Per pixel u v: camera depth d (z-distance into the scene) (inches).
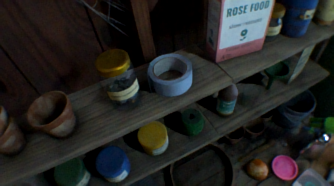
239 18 18.00
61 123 15.43
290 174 35.83
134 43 24.04
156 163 27.22
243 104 31.75
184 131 28.27
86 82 25.59
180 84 18.12
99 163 24.86
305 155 37.50
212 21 18.94
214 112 31.41
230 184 35.76
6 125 14.98
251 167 36.14
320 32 23.12
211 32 19.93
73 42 21.26
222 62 21.44
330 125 26.90
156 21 24.01
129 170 26.67
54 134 16.23
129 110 18.71
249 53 21.89
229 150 40.89
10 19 16.82
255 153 38.84
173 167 39.54
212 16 18.61
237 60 21.38
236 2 16.68
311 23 24.48
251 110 30.87
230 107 28.53
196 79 20.28
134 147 29.11
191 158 40.78
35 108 16.41
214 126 29.84
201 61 21.90
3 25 16.84
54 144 17.21
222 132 29.07
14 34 17.86
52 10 18.11
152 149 26.05
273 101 31.44
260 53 21.71
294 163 36.27
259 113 30.36
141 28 19.66
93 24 20.91
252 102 31.79
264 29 19.90
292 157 38.15
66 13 18.91
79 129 17.96
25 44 18.99
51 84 23.46
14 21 17.11
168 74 21.19
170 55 20.40
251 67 20.50
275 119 42.69
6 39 17.78
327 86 39.17
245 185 36.12
